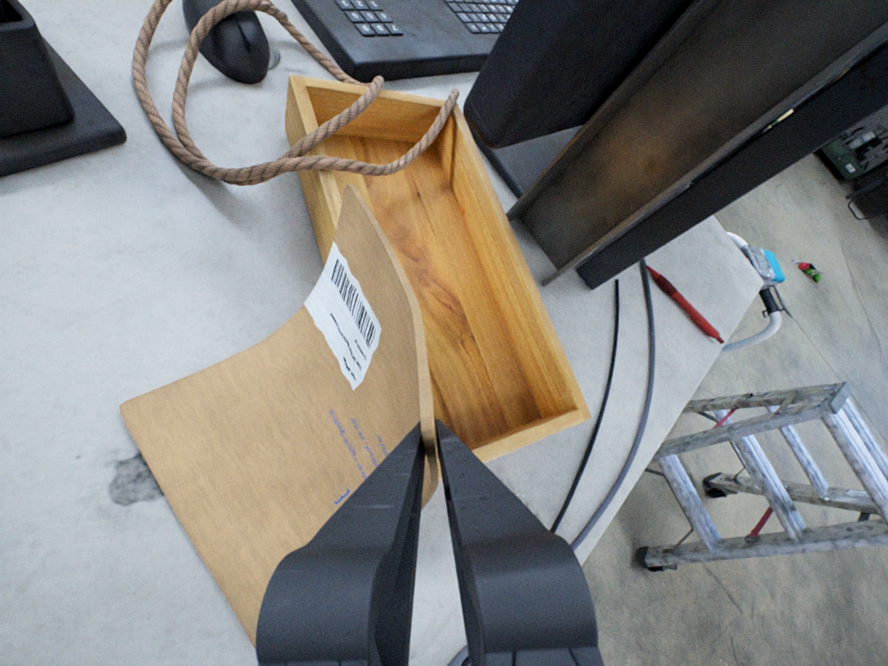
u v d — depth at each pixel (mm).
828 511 2251
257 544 207
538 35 192
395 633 94
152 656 181
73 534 185
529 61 201
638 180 310
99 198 245
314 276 288
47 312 212
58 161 242
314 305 241
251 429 226
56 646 169
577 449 333
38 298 213
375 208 320
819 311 3271
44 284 216
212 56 309
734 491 1762
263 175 253
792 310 3042
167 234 254
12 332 202
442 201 357
